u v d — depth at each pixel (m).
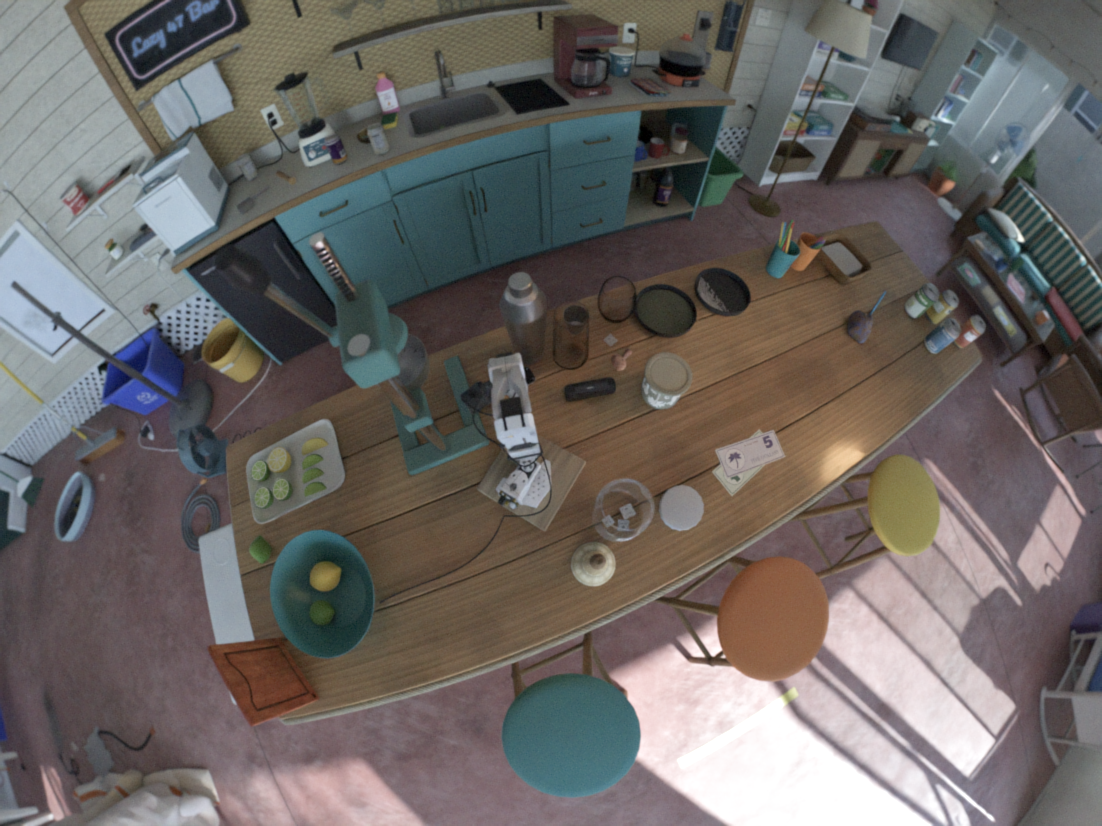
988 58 1.735
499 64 1.478
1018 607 1.367
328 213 1.284
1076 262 1.773
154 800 0.645
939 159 3.010
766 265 1.015
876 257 1.096
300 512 0.706
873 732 1.191
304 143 1.153
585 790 0.696
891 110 2.568
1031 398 1.999
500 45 1.390
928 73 2.112
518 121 1.352
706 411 0.833
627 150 1.700
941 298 0.918
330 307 1.730
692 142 2.006
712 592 1.508
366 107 1.371
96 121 0.627
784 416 0.835
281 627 0.545
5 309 0.721
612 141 1.621
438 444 0.700
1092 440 1.866
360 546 0.689
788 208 2.561
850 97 2.054
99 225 0.952
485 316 2.025
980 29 1.613
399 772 1.128
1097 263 1.957
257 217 1.130
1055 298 1.969
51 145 0.517
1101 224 1.508
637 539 0.721
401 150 1.269
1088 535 1.506
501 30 1.322
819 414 0.840
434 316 2.020
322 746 1.131
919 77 2.194
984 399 1.962
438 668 0.606
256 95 1.045
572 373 0.859
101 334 1.341
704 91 1.584
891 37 1.675
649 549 0.714
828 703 1.278
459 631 0.638
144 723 0.949
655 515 0.741
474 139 1.334
